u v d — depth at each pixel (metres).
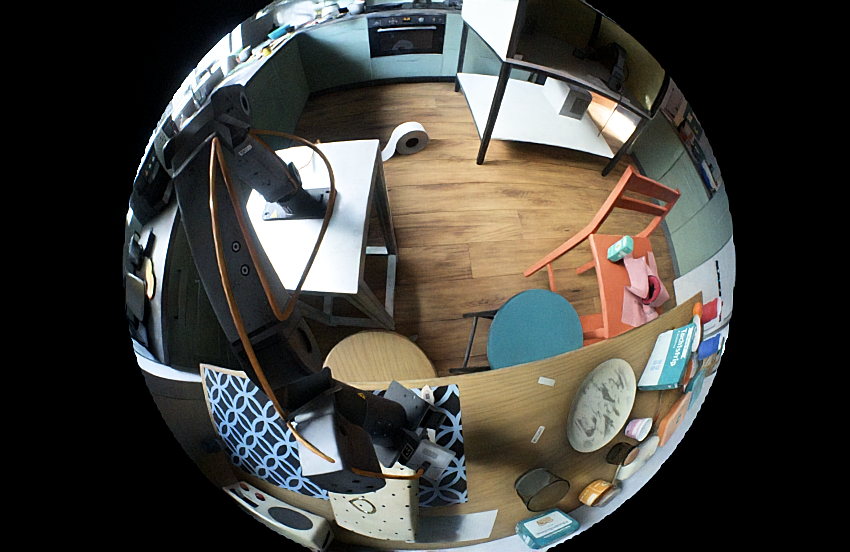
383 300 1.335
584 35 0.973
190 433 0.206
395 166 1.599
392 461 0.224
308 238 0.507
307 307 0.896
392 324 1.217
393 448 0.236
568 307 0.695
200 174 0.116
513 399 0.368
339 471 0.124
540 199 1.574
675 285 1.372
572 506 0.260
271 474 0.280
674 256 1.465
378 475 0.138
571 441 0.320
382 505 0.251
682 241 1.285
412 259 1.409
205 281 0.135
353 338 0.648
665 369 0.295
